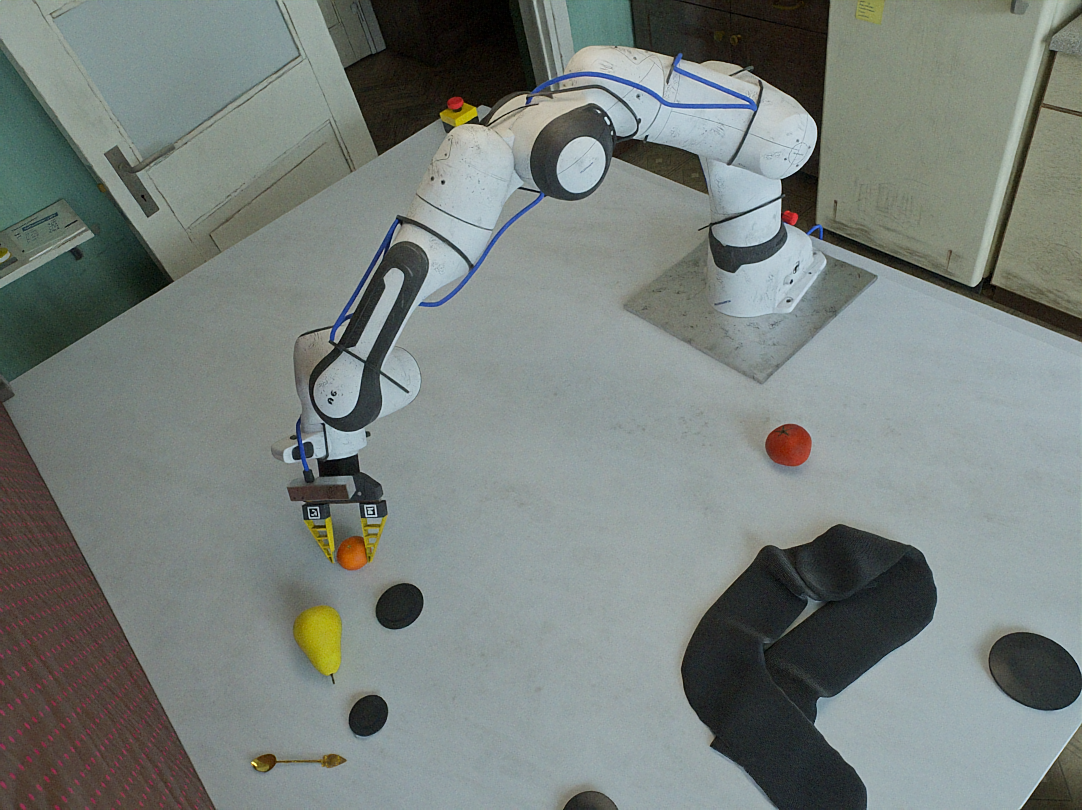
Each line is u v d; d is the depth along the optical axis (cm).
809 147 108.6
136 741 93.5
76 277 224.7
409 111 407.0
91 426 156.0
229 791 102.1
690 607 105.5
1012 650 92.8
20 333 222.6
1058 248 211.7
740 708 94.3
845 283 137.3
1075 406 113.5
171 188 206.4
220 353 162.9
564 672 103.2
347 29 447.1
